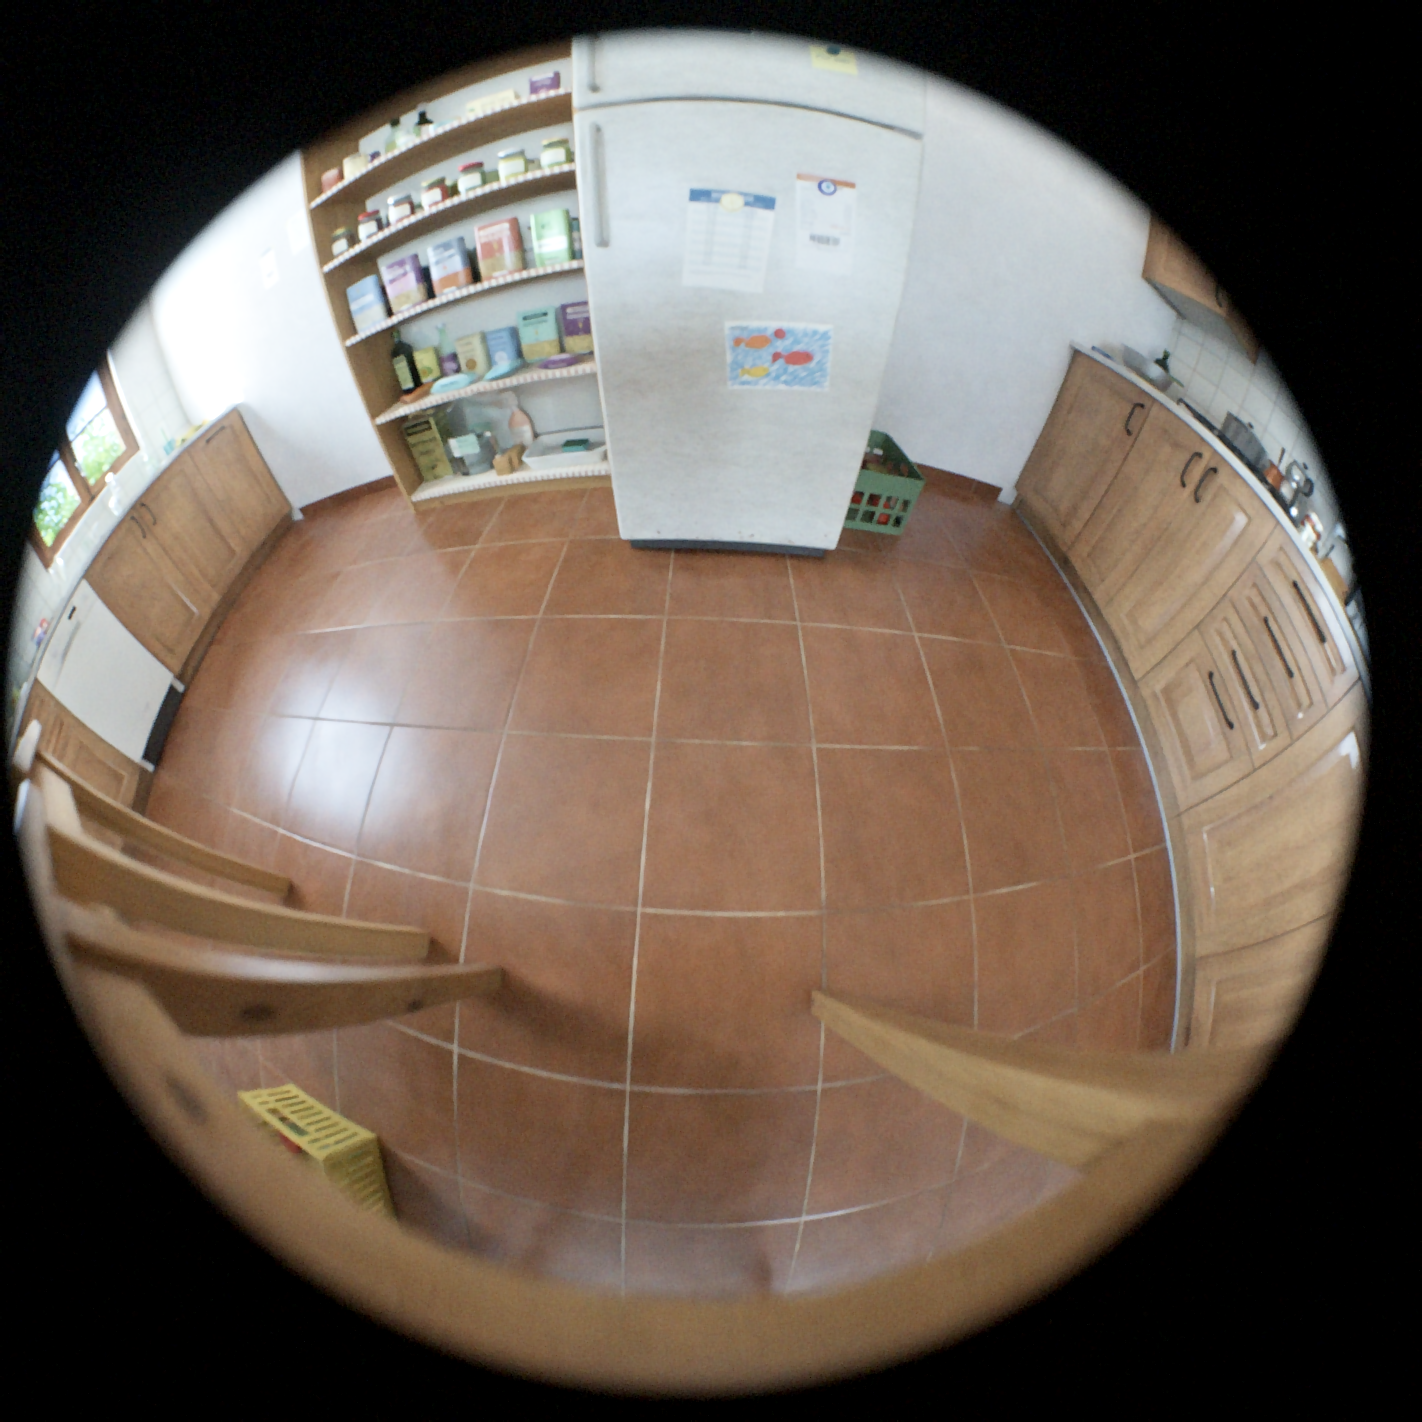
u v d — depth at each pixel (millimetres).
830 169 208
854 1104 456
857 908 640
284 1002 159
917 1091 451
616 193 285
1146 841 623
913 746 794
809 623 958
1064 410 827
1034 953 552
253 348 535
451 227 497
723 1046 530
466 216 465
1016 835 683
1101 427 680
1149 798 683
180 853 315
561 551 1104
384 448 1013
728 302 492
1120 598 809
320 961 539
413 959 577
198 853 363
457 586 1051
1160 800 666
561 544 1121
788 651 915
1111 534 796
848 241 342
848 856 688
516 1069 493
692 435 760
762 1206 350
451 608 1006
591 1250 277
